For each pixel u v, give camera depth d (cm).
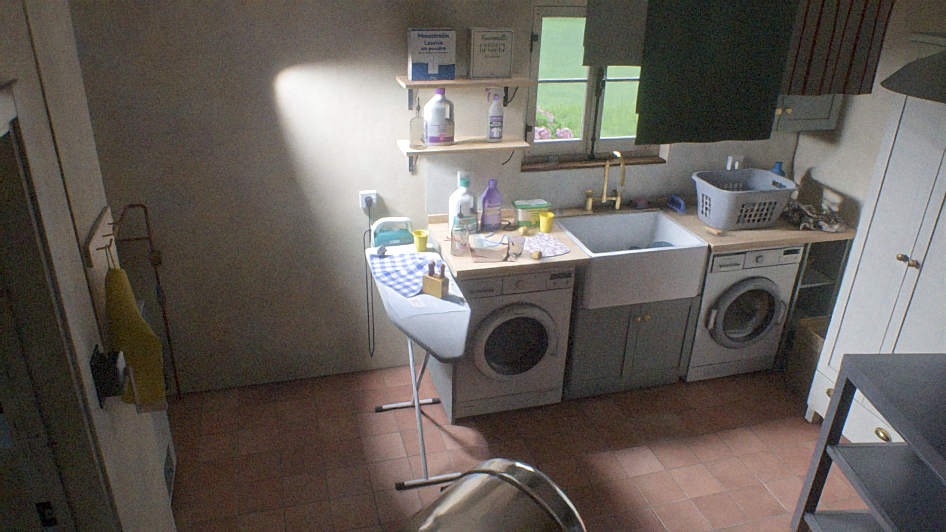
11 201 135.8
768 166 422.4
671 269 356.5
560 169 385.8
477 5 335.1
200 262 351.9
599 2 230.6
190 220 341.4
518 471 173.4
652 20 193.8
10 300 143.9
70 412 158.4
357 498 313.4
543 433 358.8
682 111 209.3
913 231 296.7
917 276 296.8
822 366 356.8
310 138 340.5
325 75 329.7
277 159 340.5
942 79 124.8
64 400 156.7
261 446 343.1
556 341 351.7
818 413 362.5
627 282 352.3
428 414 370.5
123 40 299.7
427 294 305.1
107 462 171.0
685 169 406.8
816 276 403.6
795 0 203.2
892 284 309.9
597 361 372.7
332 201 357.4
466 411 365.5
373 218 367.5
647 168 399.4
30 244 140.3
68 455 162.9
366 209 364.3
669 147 398.5
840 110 386.7
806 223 377.7
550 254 339.2
